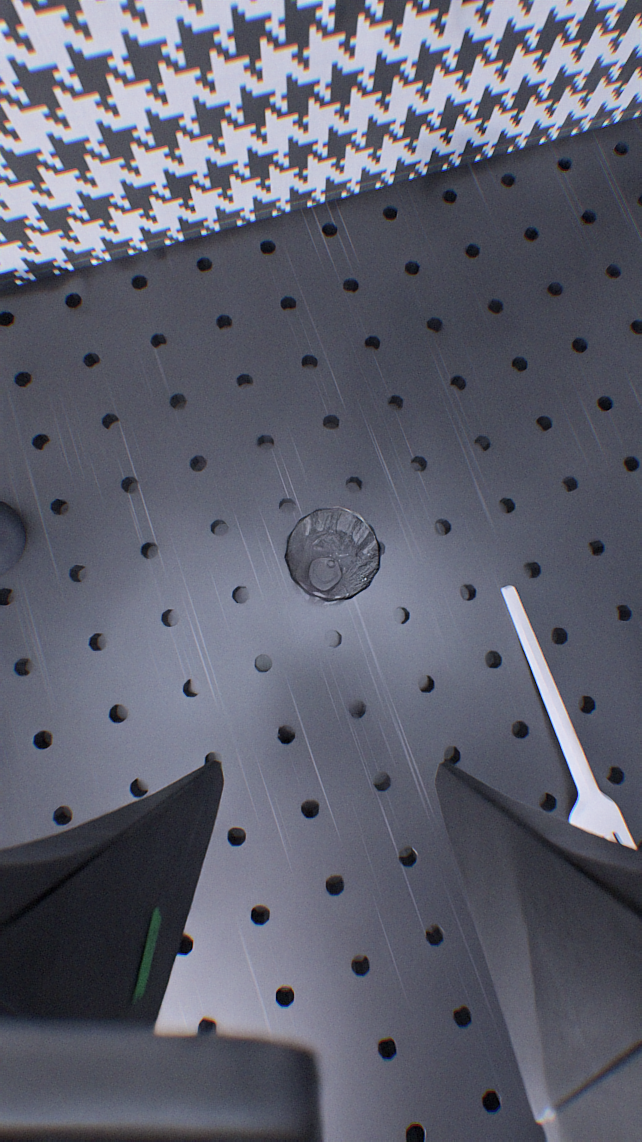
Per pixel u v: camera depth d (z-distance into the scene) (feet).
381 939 0.868
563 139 1.111
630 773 0.924
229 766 0.897
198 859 0.375
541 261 1.066
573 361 1.036
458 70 0.886
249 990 0.848
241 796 0.891
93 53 0.691
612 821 0.895
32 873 0.179
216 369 1.002
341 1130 0.825
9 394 0.978
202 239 1.041
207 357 1.005
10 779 0.880
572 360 1.036
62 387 0.984
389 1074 0.839
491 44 0.861
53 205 0.878
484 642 0.947
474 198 1.081
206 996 0.844
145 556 0.963
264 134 0.880
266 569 0.950
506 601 0.954
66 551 0.940
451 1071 0.843
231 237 1.045
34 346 0.994
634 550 0.984
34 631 0.917
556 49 0.909
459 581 0.962
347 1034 0.845
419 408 1.008
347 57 0.804
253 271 1.036
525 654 0.947
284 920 0.866
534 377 1.028
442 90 0.912
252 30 0.726
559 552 0.978
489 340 1.035
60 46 0.672
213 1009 0.842
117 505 0.956
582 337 1.045
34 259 0.968
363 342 1.023
